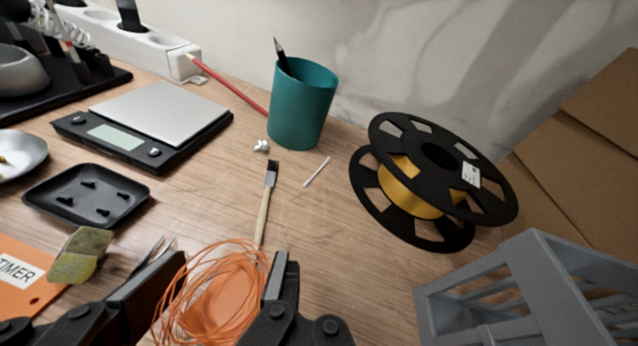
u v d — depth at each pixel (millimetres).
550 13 264
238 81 381
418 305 190
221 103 320
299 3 312
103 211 165
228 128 286
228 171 237
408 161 248
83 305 75
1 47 212
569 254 128
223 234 188
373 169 320
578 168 243
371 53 334
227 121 282
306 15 320
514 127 359
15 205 158
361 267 205
